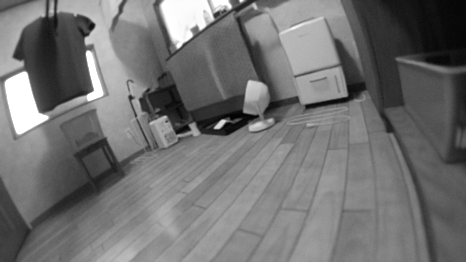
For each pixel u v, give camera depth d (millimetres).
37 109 526
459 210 91
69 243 438
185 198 587
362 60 630
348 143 533
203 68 1446
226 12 1242
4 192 477
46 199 882
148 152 1770
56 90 636
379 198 281
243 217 404
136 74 1836
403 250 159
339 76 889
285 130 886
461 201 96
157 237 414
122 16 1630
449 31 212
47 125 988
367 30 389
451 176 135
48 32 494
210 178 676
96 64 1461
